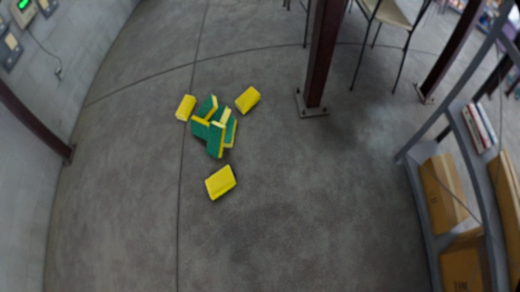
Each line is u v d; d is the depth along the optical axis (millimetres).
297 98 1088
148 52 1555
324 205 820
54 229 801
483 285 218
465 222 607
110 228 825
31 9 467
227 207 857
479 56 250
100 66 1684
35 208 679
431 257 536
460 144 398
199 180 926
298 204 835
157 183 935
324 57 764
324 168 898
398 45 1347
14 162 493
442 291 441
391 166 858
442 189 550
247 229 806
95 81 1551
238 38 1437
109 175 982
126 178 963
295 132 1001
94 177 986
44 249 692
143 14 2133
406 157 767
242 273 724
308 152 944
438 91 1078
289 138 988
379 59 1246
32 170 691
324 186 859
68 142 1176
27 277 427
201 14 1743
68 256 722
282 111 1069
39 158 783
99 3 1487
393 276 621
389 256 666
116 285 683
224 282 710
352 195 823
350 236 742
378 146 919
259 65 1259
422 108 1010
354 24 1483
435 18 1810
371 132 961
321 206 819
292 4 1672
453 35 615
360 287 635
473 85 1116
